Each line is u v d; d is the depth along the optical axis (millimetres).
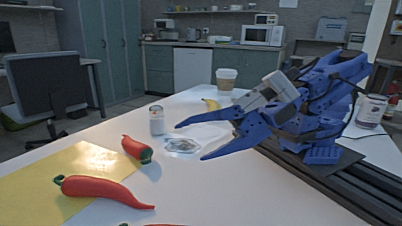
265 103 245
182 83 2894
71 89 1344
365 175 335
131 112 673
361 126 603
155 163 408
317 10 2344
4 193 299
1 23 1623
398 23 2018
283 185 355
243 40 2484
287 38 2614
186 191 335
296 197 327
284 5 2466
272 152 431
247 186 351
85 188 293
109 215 280
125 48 2658
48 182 334
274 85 200
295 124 319
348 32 2301
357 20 2213
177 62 2791
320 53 2523
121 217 278
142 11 3316
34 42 2063
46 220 261
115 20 2401
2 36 1659
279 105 259
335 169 331
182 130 557
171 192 332
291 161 381
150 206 292
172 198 319
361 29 2232
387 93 2211
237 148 274
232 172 388
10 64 1009
